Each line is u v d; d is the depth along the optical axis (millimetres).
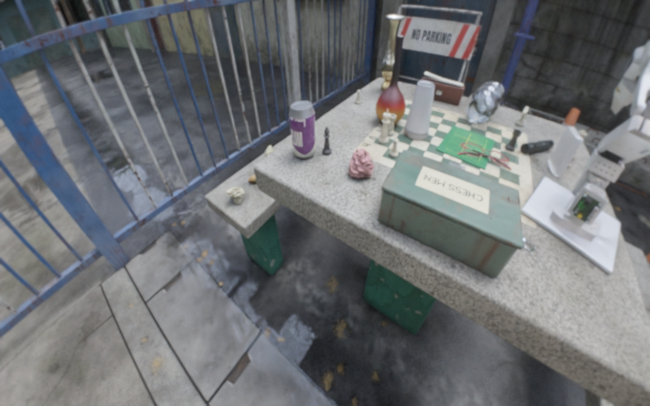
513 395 780
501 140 627
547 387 778
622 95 329
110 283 1187
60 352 928
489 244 311
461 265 355
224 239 1383
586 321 275
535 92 2175
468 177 387
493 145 602
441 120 722
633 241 1202
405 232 398
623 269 322
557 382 783
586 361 254
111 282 1191
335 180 520
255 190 986
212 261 1274
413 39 2183
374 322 1014
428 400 802
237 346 965
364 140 642
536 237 384
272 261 1149
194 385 882
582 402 720
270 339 984
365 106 816
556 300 302
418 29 2128
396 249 393
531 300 306
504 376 827
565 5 1693
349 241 468
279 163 577
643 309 271
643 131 236
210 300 1114
